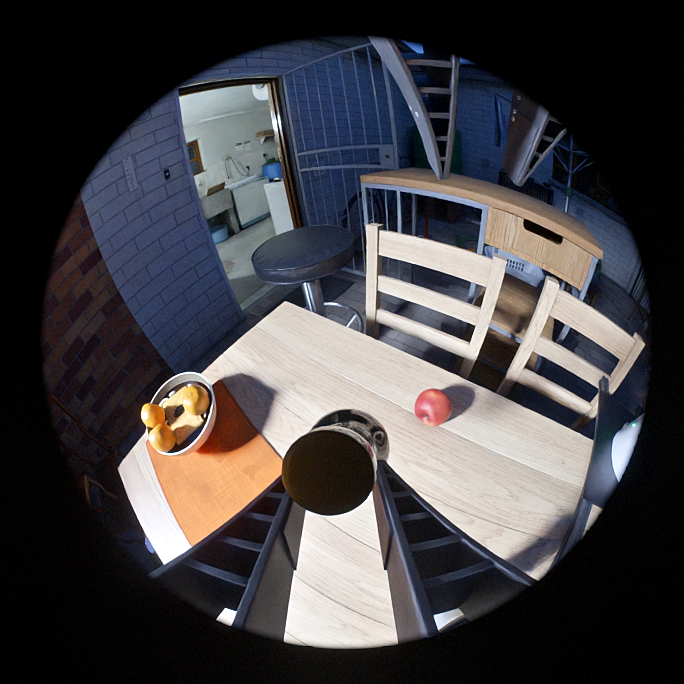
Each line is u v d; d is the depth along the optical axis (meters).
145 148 0.611
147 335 1.196
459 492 0.318
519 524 0.238
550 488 0.261
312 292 0.970
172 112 0.579
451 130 0.058
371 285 0.744
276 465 0.389
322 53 0.891
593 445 0.253
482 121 1.926
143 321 1.142
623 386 0.878
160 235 1.032
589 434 0.804
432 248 0.566
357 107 1.644
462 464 0.353
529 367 0.971
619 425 0.240
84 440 0.767
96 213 0.569
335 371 0.529
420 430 0.413
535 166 0.063
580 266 0.481
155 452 0.398
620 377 0.301
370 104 1.730
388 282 0.711
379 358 0.540
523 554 0.189
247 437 0.431
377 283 0.736
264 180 3.512
